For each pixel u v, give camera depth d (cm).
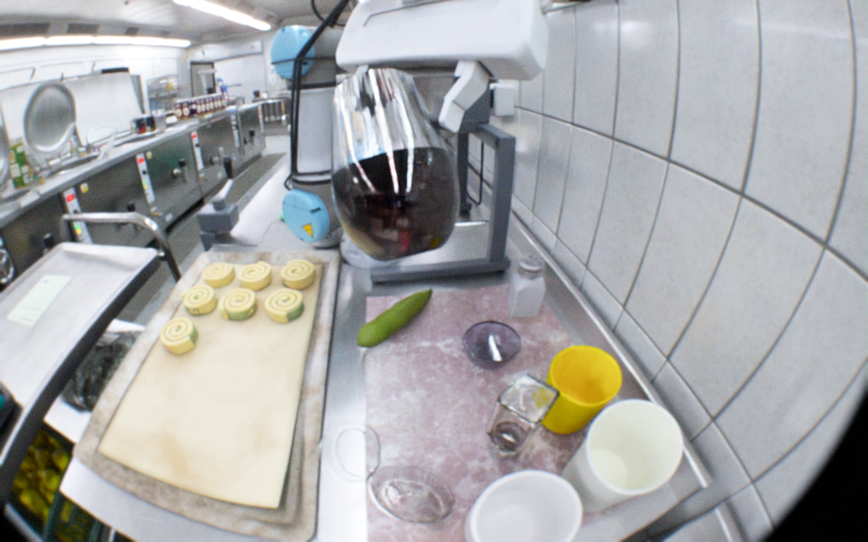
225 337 40.0
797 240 9.4
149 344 35.5
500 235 52.6
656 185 28.0
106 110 243.5
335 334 42.9
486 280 53.8
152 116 264.5
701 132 20.7
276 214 83.6
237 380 32.7
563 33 43.7
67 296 42.6
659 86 25.8
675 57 22.5
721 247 18.2
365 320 45.8
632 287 31.6
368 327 38.7
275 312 43.4
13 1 142.3
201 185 290.4
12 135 117.2
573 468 16.8
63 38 336.3
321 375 33.9
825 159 6.6
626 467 16.7
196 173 282.0
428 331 43.0
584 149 42.6
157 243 216.4
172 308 44.4
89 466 12.2
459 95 20.0
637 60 28.6
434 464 23.4
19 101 123.4
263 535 13.4
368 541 15.0
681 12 19.9
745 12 12.1
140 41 619.5
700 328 19.2
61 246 60.5
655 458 13.7
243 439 24.4
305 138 43.6
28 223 85.1
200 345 37.5
